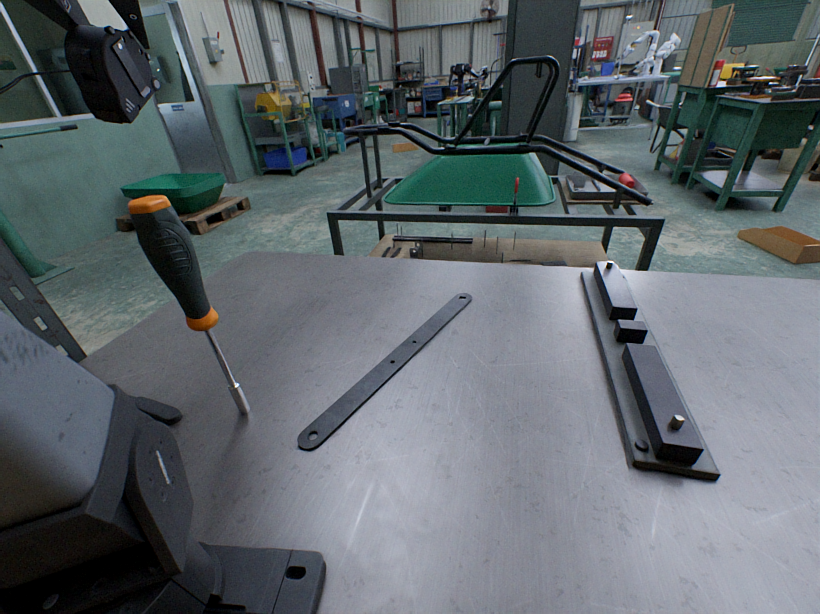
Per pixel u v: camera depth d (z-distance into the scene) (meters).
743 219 2.858
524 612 0.222
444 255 2.231
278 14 5.917
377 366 0.416
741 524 0.255
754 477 0.282
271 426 0.357
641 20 9.296
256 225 3.553
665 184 3.769
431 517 0.273
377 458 0.319
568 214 1.573
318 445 0.333
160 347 0.482
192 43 4.325
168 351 0.473
